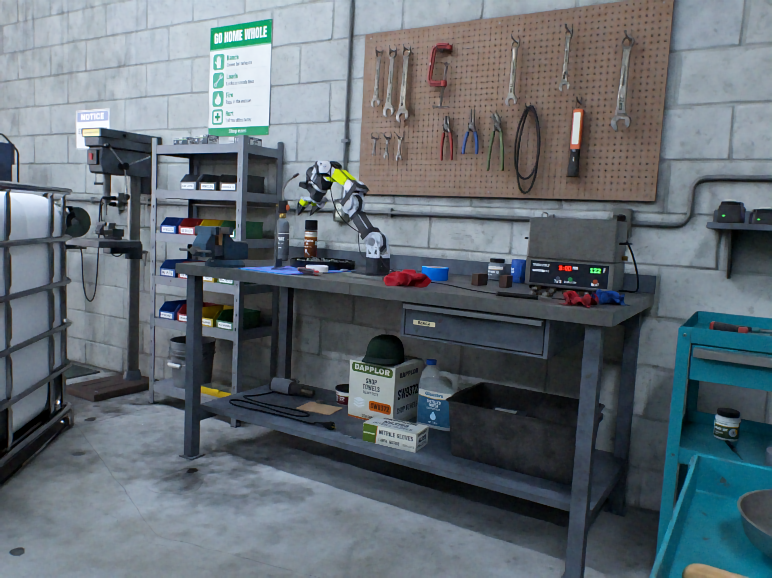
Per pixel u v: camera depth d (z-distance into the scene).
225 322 3.358
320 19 3.275
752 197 2.330
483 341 2.109
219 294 3.773
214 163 3.733
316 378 3.433
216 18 3.653
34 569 1.957
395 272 2.409
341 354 3.338
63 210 3.042
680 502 0.558
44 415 3.090
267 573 1.999
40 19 4.527
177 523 2.289
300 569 2.030
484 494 2.666
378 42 3.080
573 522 1.994
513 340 2.054
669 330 2.504
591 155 2.595
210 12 3.671
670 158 2.464
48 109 4.544
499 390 2.702
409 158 3.031
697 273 2.440
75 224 4.042
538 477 2.288
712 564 0.534
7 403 2.507
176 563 2.029
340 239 3.296
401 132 3.044
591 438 1.949
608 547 2.271
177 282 3.506
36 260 2.801
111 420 3.357
